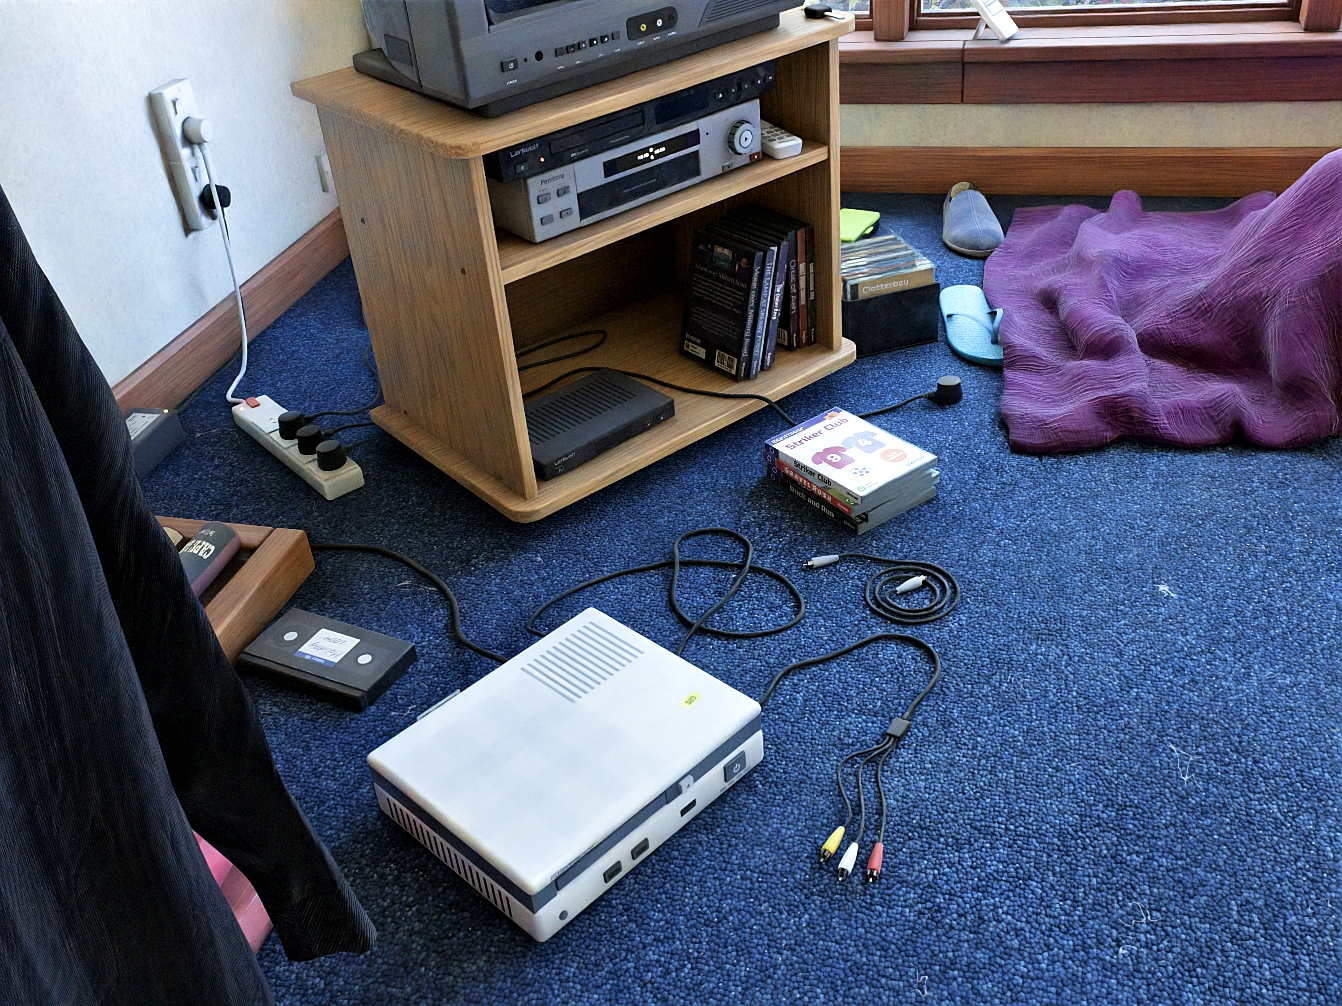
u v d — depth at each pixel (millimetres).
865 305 2050
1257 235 1953
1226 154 2461
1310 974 1125
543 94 1525
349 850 1329
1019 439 1835
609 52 1537
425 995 1179
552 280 2064
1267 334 1874
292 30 2423
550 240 1618
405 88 1627
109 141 1990
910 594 1591
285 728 1488
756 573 1652
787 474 1780
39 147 1859
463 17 1409
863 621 1556
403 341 1813
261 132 2355
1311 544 1606
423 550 1757
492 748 1312
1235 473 1744
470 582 1688
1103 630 1507
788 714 1436
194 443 2054
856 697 1449
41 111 1858
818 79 1779
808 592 1611
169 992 624
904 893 1226
